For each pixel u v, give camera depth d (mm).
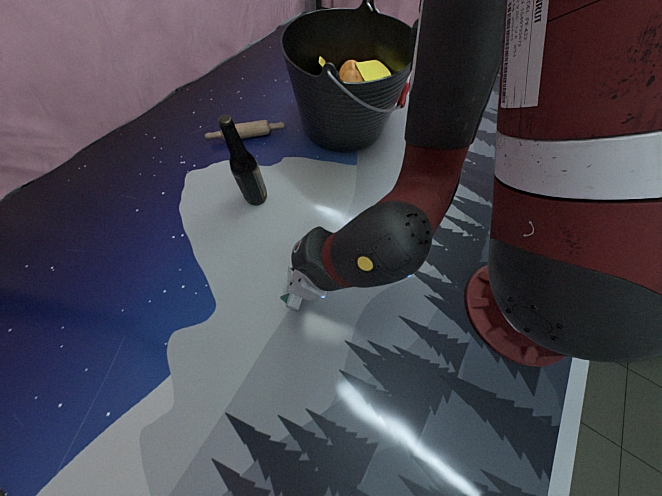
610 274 131
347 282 295
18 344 462
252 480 378
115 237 567
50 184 635
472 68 232
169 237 568
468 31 216
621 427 1158
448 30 222
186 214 597
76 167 662
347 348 464
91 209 601
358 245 255
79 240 562
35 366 445
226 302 501
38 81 565
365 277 269
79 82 618
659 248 116
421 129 286
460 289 519
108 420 410
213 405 421
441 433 406
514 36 118
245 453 392
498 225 176
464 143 282
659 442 1135
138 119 753
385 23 622
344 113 554
